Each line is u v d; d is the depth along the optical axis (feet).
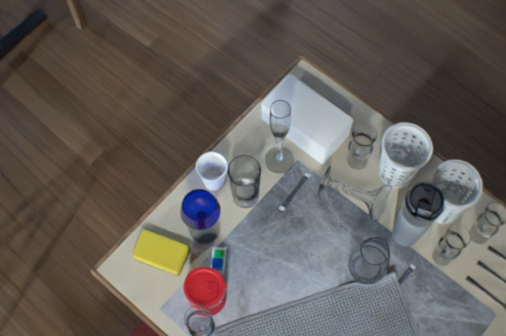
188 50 8.747
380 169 5.211
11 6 9.133
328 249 5.072
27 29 8.799
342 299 4.908
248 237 5.118
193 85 8.537
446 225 5.132
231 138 5.448
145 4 9.065
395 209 5.192
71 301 7.456
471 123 8.280
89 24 8.955
